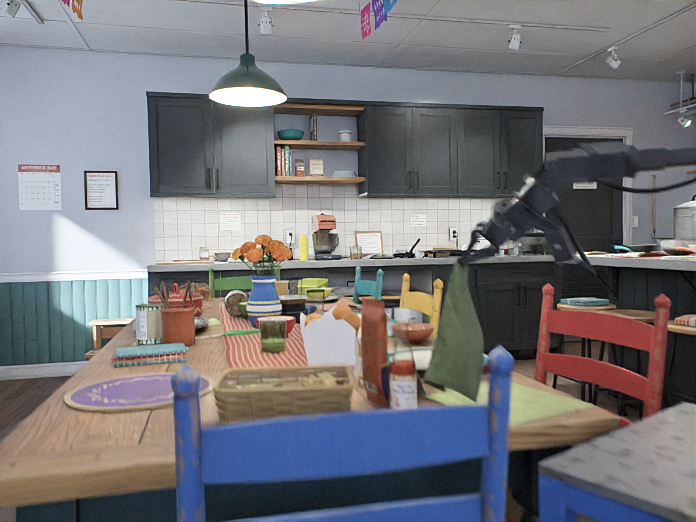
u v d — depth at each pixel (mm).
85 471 814
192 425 665
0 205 4648
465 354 941
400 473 1012
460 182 5178
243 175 4752
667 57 5212
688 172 5903
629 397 3644
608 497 762
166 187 4612
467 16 4153
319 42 4633
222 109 4701
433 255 4940
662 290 3360
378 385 1067
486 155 5235
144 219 4894
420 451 721
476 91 5543
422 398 1137
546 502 833
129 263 4876
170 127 4614
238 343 1774
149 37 4477
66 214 4757
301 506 974
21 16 4057
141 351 1520
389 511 732
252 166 4767
